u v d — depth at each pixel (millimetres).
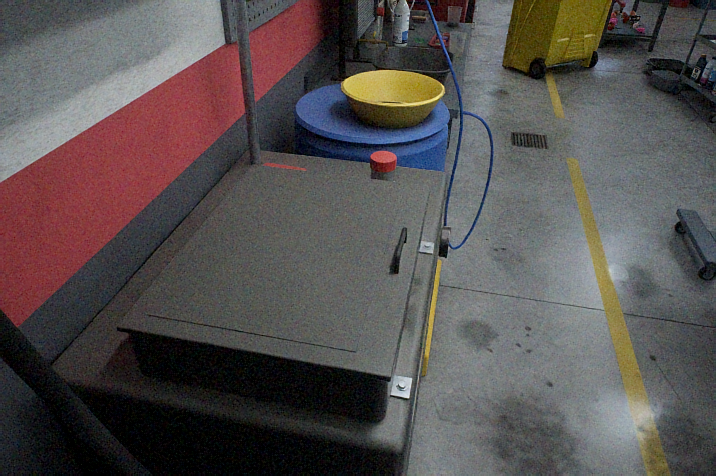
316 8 2304
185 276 938
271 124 1953
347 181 1242
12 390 900
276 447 867
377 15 2709
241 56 1388
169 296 893
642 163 3811
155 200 1252
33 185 882
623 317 2468
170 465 981
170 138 1280
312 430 831
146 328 833
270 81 1882
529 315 2468
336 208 1138
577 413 2022
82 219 1011
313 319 853
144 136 1173
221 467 944
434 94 1807
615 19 6704
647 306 2536
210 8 1385
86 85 972
